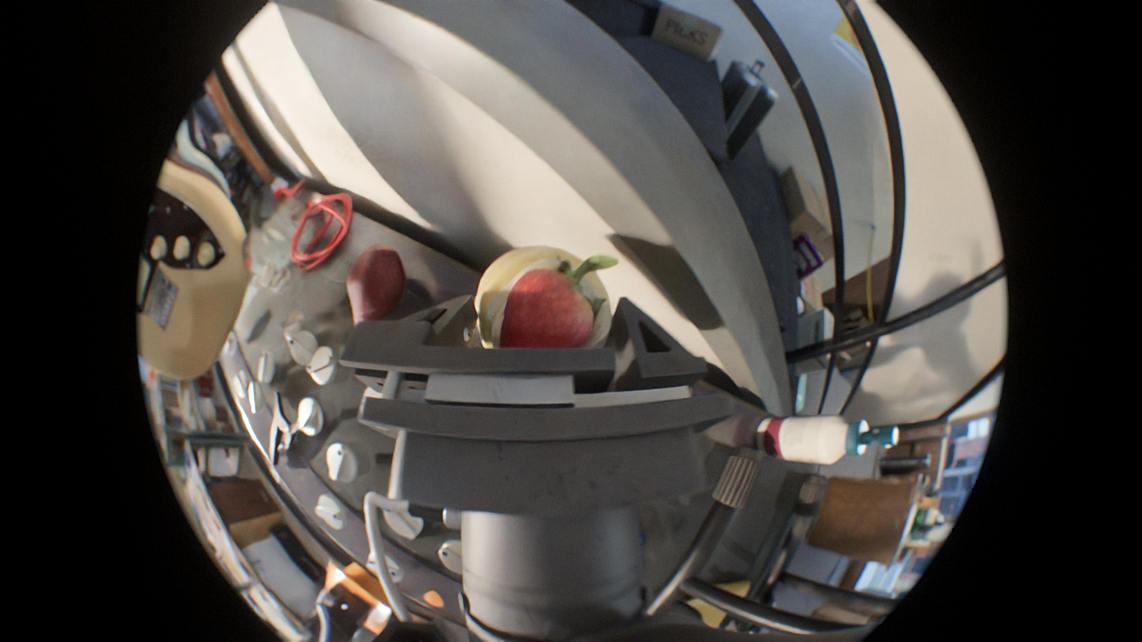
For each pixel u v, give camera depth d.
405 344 0.061
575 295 0.095
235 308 0.106
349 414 0.189
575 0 0.194
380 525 0.152
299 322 0.182
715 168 0.189
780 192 0.813
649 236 0.128
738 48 0.475
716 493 0.188
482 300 0.112
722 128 0.211
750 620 0.056
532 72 0.075
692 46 0.435
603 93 0.101
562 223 0.168
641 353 0.096
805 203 0.657
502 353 0.063
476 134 0.119
